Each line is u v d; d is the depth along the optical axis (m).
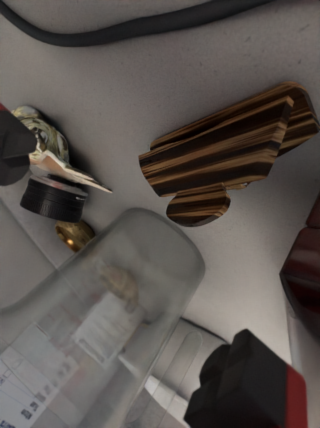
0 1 0.180
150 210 0.244
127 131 0.193
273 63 0.112
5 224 0.356
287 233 0.166
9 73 0.237
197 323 0.356
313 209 0.107
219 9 0.102
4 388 0.396
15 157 0.074
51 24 0.171
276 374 0.054
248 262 0.207
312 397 0.117
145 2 0.127
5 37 0.207
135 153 0.204
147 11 0.129
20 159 0.075
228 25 0.112
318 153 0.124
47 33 0.171
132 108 0.176
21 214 0.359
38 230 0.381
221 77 0.128
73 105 0.211
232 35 0.114
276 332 0.250
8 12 0.179
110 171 0.242
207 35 0.120
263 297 0.226
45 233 0.390
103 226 0.334
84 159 0.255
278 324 0.239
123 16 0.138
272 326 0.247
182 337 0.349
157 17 0.122
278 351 0.272
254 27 0.107
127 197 0.253
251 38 0.111
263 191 0.156
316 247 0.094
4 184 0.075
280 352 0.271
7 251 0.364
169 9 0.122
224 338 0.334
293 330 0.098
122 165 0.224
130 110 0.178
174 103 0.154
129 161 0.215
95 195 0.291
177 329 0.361
